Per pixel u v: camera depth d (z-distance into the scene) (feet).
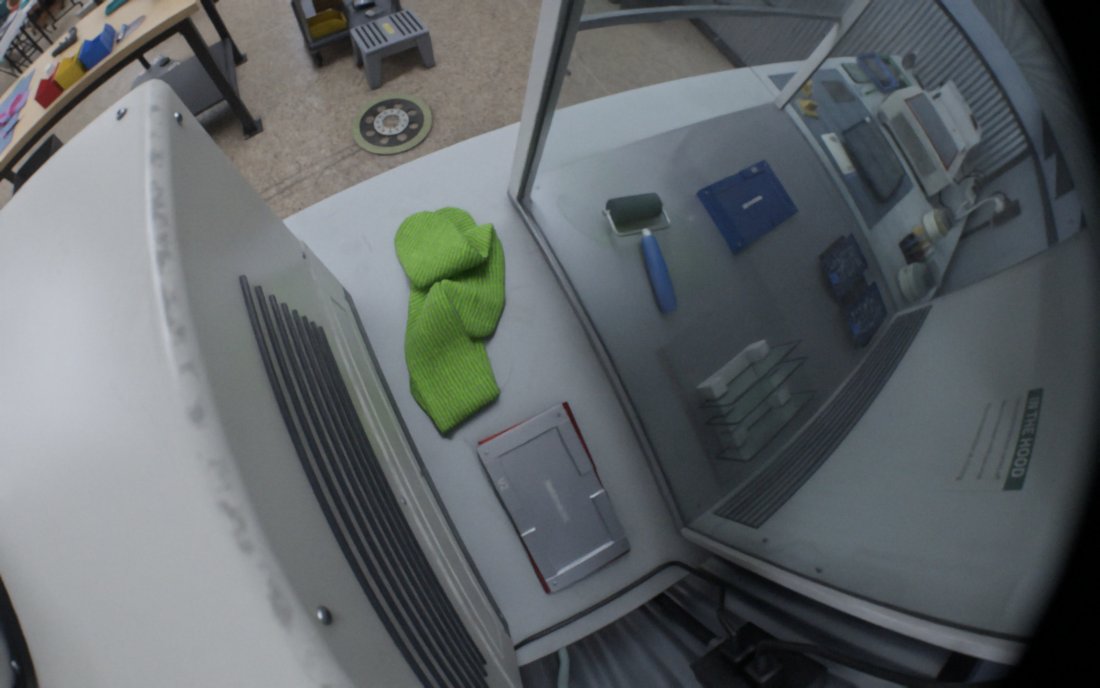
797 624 0.689
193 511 0.252
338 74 5.498
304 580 0.288
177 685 0.203
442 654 0.468
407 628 0.408
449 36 5.694
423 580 0.583
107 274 0.302
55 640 0.192
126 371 0.279
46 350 0.282
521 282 1.536
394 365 1.461
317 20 5.061
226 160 0.576
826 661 0.477
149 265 0.306
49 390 0.272
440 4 5.951
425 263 1.462
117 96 5.751
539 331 1.490
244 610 0.232
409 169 1.662
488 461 1.303
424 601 0.533
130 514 0.247
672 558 1.262
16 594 0.199
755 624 0.830
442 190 1.635
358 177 4.995
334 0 5.133
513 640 1.195
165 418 0.270
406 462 1.024
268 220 0.722
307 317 0.734
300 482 0.391
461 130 5.170
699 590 1.215
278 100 5.397
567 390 1.436
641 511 1.317
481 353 1.453
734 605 0.986
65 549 0.230
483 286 1.502
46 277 0.303
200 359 0.310
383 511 0.613
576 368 1.455
